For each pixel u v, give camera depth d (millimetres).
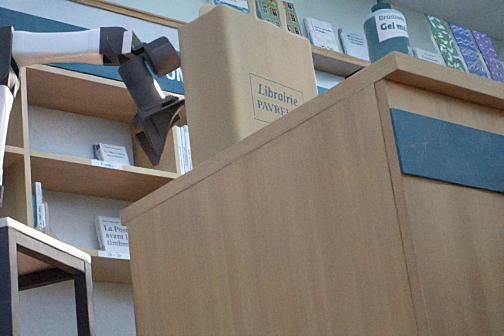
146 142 2161
